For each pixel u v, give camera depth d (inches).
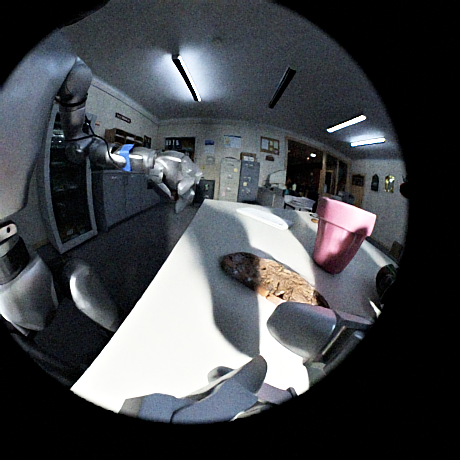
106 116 63.29
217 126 122.71
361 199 55.30
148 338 2.46
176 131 134.89
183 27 14.76
